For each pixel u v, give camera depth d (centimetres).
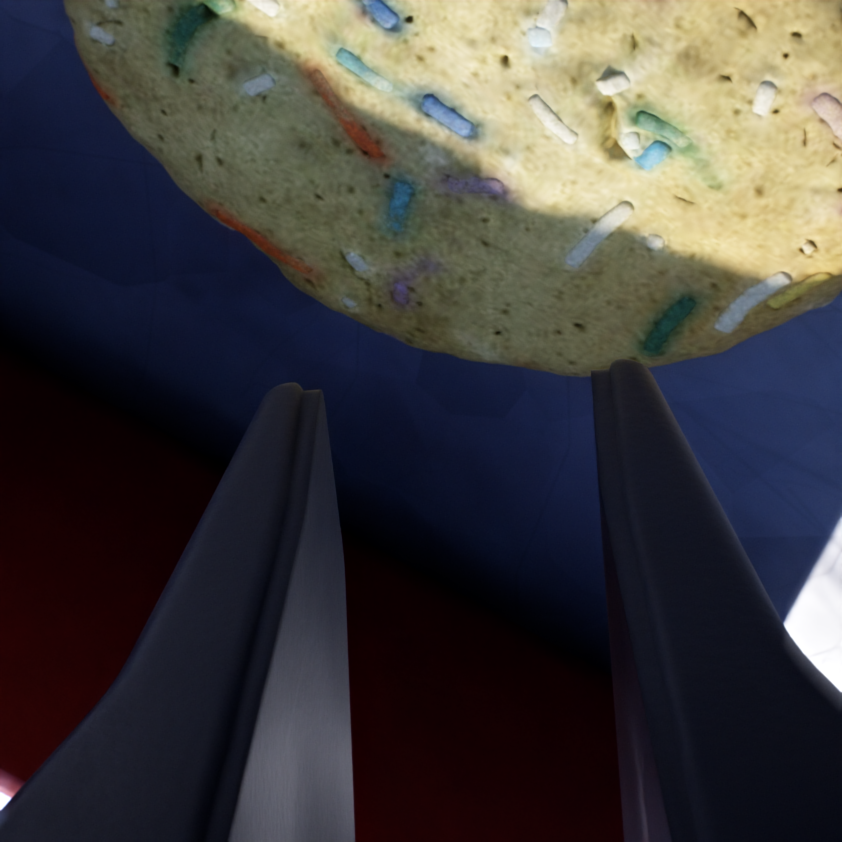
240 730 10.4
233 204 21.5
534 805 23.2
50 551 23.0
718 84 18.7
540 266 20.6
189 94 20.8
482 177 20.1
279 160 20.8
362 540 25.9
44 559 22.9
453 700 23.7
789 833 9.4
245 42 20.1
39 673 22.0
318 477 12.7
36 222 24.3
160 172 23.2
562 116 19.3
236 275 23.8
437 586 24.9
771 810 9.6
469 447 24.3
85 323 25.1
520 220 20.2
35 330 25.4
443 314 21.6
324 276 21.8
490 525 25.0
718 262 20.0
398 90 19.8
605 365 21.5
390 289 21.5
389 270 21.4
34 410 24.1
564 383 23.2
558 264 20.5
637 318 20.8
